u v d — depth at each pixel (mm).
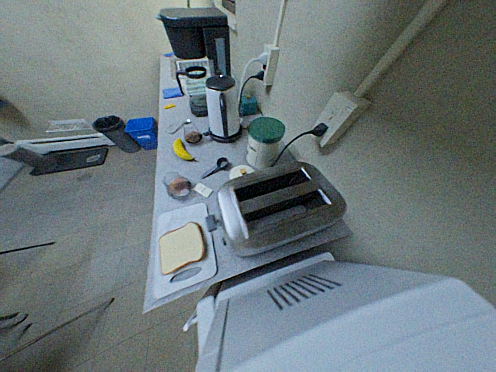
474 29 185
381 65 244
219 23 465
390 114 253
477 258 219
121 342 882
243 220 212
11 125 1515
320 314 161
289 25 428
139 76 1392
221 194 240
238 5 730
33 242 1213
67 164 1687
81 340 898
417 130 230
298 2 386
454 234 228
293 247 358
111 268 1087
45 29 1100
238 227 207
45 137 1660
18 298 1023
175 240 335
